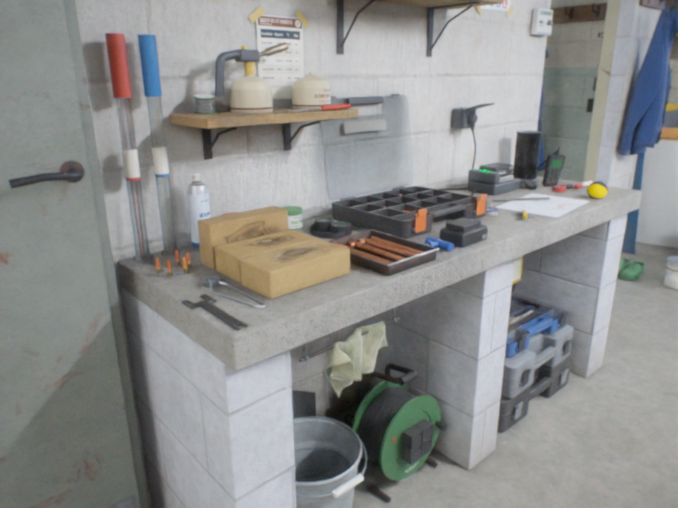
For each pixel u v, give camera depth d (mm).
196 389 1094
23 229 1034
